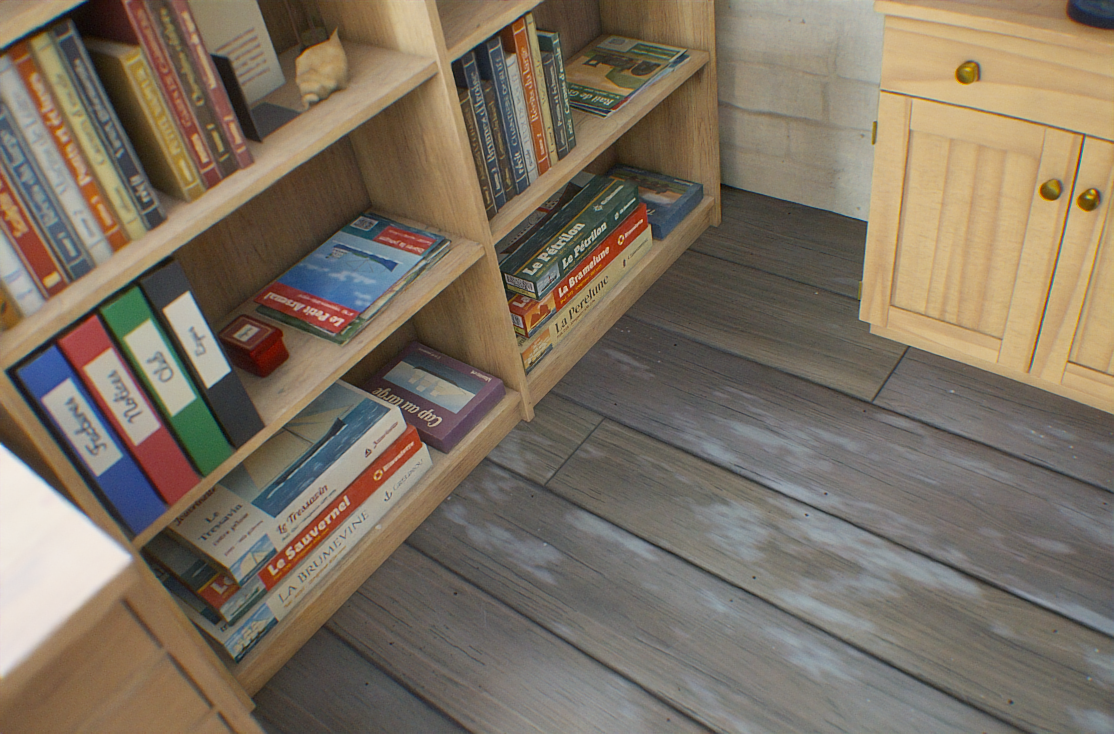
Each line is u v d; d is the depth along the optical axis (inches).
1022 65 55.58
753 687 58.75
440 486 72.98
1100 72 52.61
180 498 52.65
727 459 72.23
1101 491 64.60
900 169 65.74
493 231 66.97
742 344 81.25
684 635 62.12
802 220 92.60
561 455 75.31
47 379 43.92
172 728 35.83
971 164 62.34
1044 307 65.33
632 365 81.60
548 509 71.54
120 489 49.28
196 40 45.51
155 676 34.27
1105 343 64.11
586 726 58.73
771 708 57.60
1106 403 69.06
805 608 62.10
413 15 55.41
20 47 39.11
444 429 71.78
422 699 62.07
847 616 61.19
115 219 45.79
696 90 85.04
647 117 90.72
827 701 57.32
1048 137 57.37
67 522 31.68
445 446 71.70
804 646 60.17
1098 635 57.05
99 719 32.89
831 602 62.13
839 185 90.41
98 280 44.71
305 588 64.61
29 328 42.78
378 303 61.69
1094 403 69.78
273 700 63.58
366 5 57.50
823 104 85.82
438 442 71.66
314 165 66.42
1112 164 55.64
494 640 64.17
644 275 87.37
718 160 89.53
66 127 42.22
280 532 60.78
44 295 43.91
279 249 66.49
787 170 93.13
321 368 58.98
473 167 62.25
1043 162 58.64
